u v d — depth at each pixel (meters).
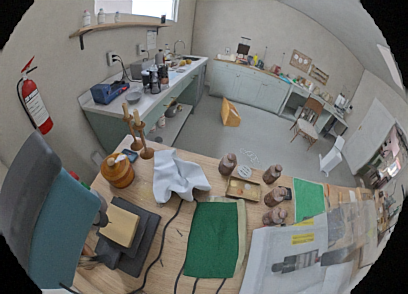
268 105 2.438
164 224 0.287
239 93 2.464
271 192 0.322
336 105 1.905
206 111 2.276
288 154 1.739
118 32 0.664
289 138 2.031
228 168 0.372
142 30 0.917
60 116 0.486
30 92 0.172
